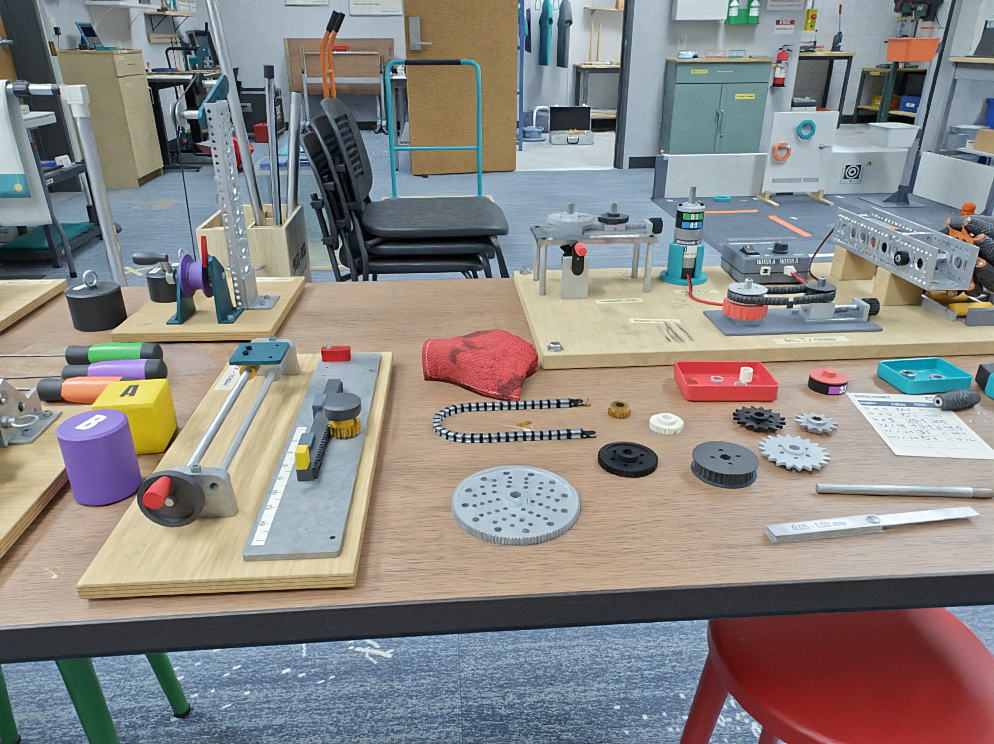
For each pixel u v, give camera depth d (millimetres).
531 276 1035
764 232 4318
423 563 500
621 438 655
